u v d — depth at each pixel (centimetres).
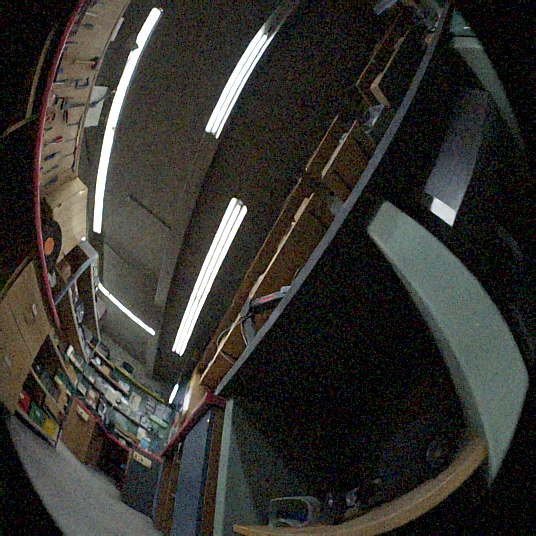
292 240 163.8
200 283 230.0
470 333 8.3
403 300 42.2
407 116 22.3
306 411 68.2
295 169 229.7
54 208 57.3
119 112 120.0
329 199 167.8
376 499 19.0
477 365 6.3
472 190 13.8
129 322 368.4
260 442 52.1
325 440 66.6
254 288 199.7
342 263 37.6
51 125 32.2
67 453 65.7
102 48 40.0
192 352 396.2
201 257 289.3
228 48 155.9
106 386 324.0
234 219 194.0
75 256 111.3
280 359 51.4
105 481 113.1
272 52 159.6
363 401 65.6
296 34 144.4
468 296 9.6
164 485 115.9
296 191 173.7
